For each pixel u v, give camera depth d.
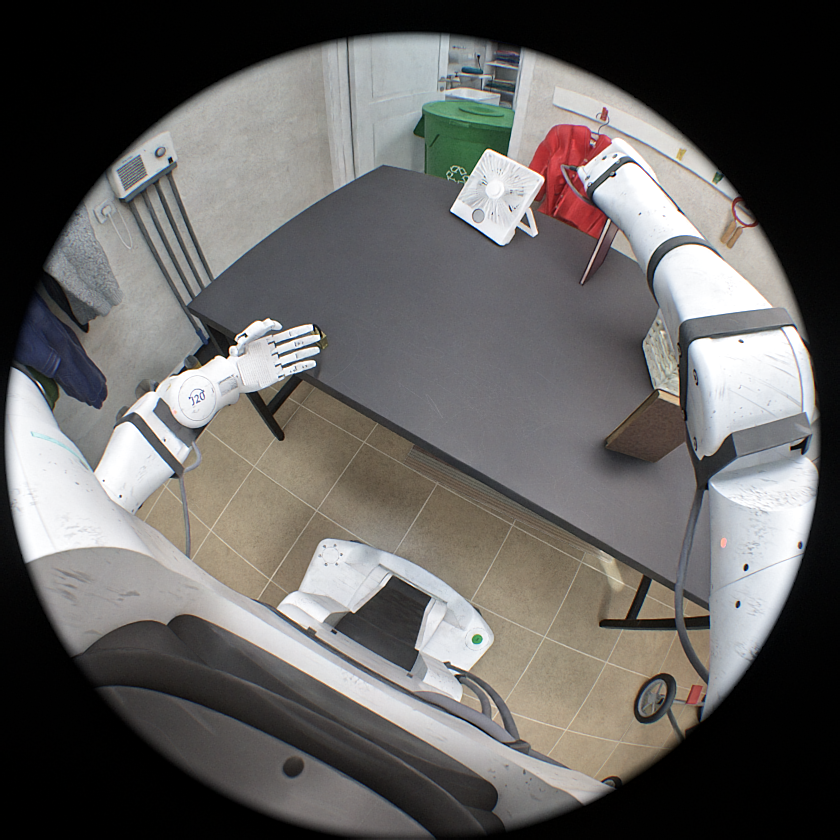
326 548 0.953
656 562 0.525
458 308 0.737
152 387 0.465
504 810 0.060
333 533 1.340
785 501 0.103
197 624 0.089
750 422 0.135
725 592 0.118
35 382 0.094
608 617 1.201
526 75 0.745
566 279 0.801
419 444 0.637
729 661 0.092
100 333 1.038
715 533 0.146
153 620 0.080
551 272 0.808
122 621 0.066
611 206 0.283
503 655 1.156
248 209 1.424
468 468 0.605
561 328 0.728
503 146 1.436
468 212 0.849
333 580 0.918
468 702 1.076
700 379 0.151
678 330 0.188
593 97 0.703
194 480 1.400
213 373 0.447
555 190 1.105
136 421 0.348
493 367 0.677
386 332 0.705
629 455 0.610
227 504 1.367
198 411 0.424
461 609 0.924
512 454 0.606
